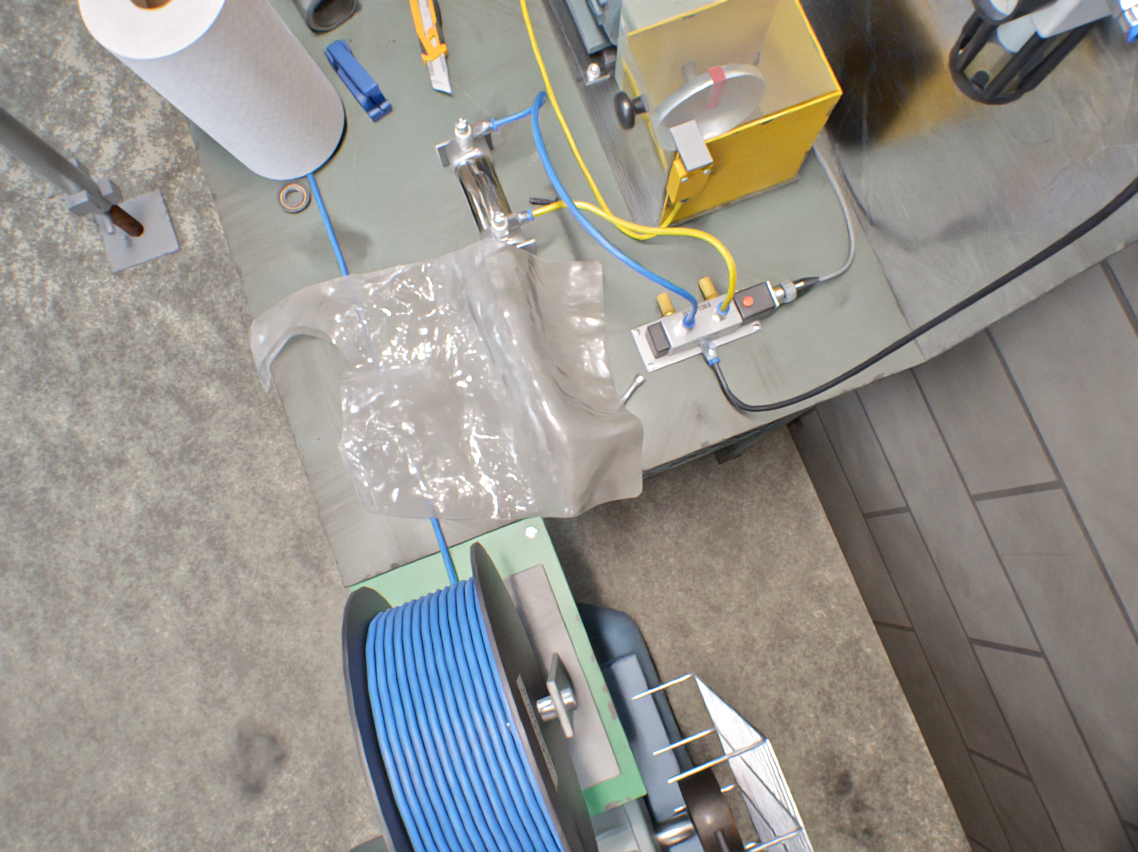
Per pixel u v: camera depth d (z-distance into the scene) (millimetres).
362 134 873
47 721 1570
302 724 1570
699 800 919
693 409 826
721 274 849
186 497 1638
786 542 1627
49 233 1726
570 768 675
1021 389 863
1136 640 832
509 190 863
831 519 1612
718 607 1606
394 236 854
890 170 765
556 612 788
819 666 1589
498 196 815
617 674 1085
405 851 491
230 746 1563
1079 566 880
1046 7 417
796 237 855
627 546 1625
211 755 1561
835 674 1586
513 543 804
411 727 512
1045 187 581
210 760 1559
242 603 1606
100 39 639
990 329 876
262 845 1535
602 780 764
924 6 633
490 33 892
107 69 1786
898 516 1293
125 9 639
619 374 831
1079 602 904
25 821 1541
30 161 1378
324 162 867
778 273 849
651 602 1608
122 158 1753
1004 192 624
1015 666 1103
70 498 1638
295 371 831
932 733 1509
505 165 867
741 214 859
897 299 841
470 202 822
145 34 635
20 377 1677
